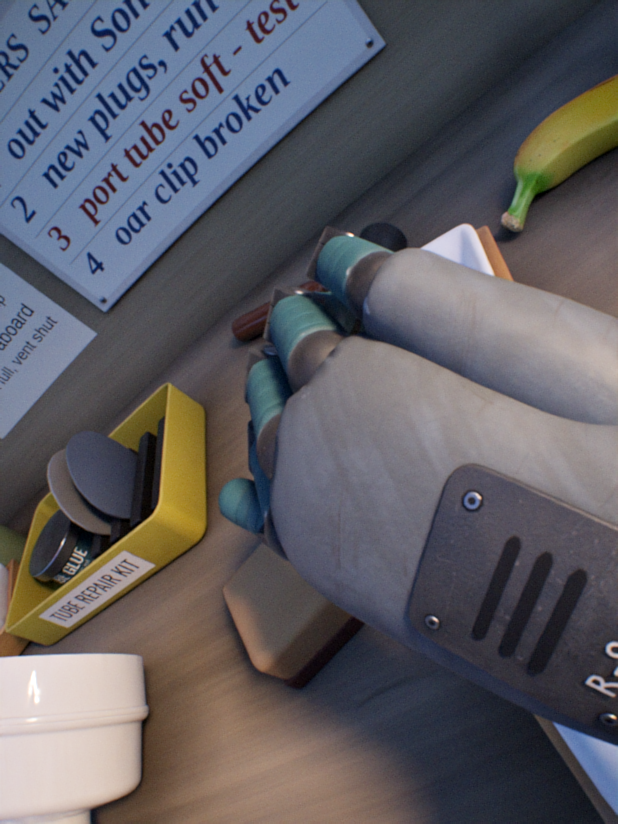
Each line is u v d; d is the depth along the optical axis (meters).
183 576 0.352
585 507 0.066
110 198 0.459
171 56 0.394
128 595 0.386
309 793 0.205
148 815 0.253
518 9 0.414
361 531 0.091
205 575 0.337
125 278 0.512
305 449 0.097
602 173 0.293
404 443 0.083
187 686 0.290
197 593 0.332
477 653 0.080
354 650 0.233
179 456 0.383
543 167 0.297
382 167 0.492
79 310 0.533
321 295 0.149
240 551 0.327
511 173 0.356
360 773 0.197
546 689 0.073
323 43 0.406
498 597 0.074
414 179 0.449
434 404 0.082
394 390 0.086
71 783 0.212
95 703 0.234
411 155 0.481
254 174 0.477
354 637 0.237
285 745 0.227
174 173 0.456
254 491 0.164
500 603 0.074
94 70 0.389
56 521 0.452
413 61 0.432
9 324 0.526
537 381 0.074
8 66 0.374
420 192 0.428
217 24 0.384
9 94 0.387
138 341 0.570
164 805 0.250
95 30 0.371
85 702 0.231
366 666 0.224
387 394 0.086
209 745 0.255
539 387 0.074
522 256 0.302
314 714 0.227
